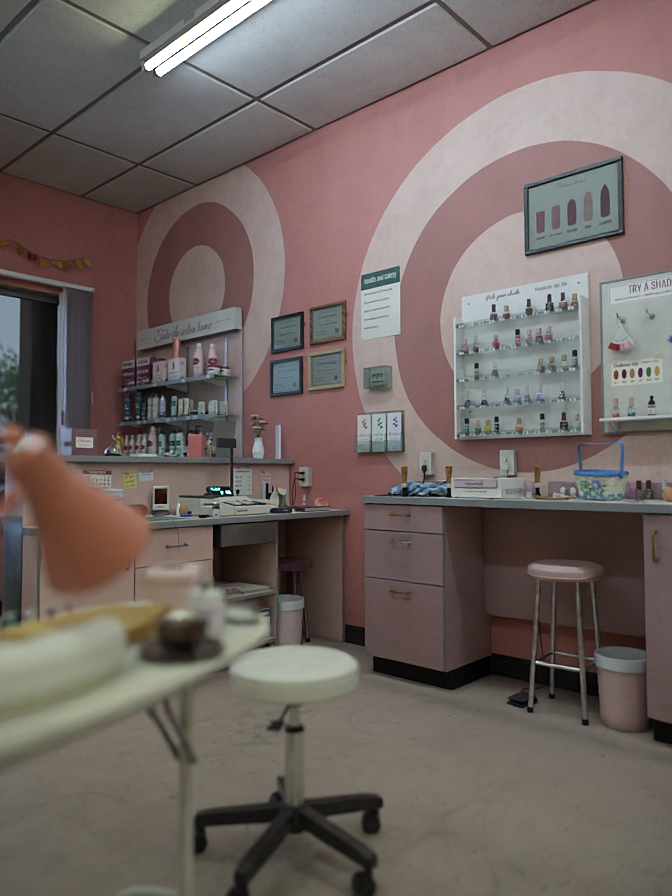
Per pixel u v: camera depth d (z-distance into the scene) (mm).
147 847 1807
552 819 1945
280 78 3710
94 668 896
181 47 3272
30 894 1605
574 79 3162
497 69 3434
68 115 4084
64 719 779
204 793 2111
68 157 4622
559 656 3132
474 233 3497
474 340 3413
